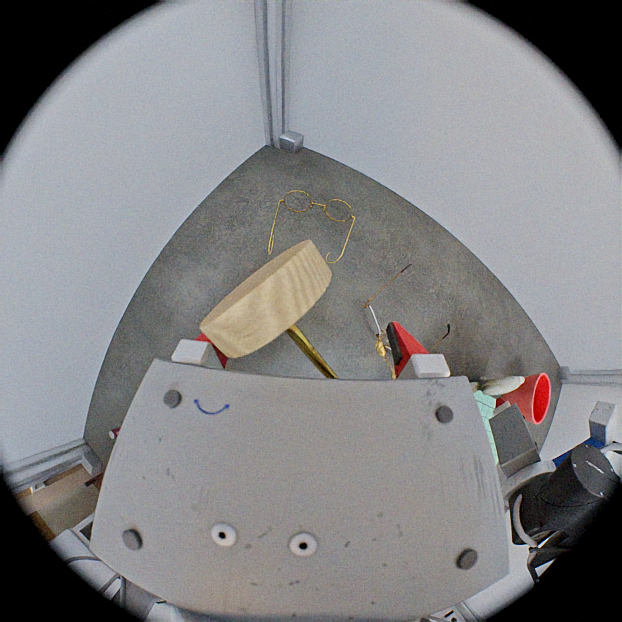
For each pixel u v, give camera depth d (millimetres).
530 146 108
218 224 319
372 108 214
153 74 75
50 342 133
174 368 59
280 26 91
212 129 220
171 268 301
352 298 318
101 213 151
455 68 86
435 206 330
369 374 302
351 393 57
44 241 87
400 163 291
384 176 340
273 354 295
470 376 316
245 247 316
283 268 57
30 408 90
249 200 331
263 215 328
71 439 183
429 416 50
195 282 301
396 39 84
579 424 208
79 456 177
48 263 103
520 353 337
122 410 252
